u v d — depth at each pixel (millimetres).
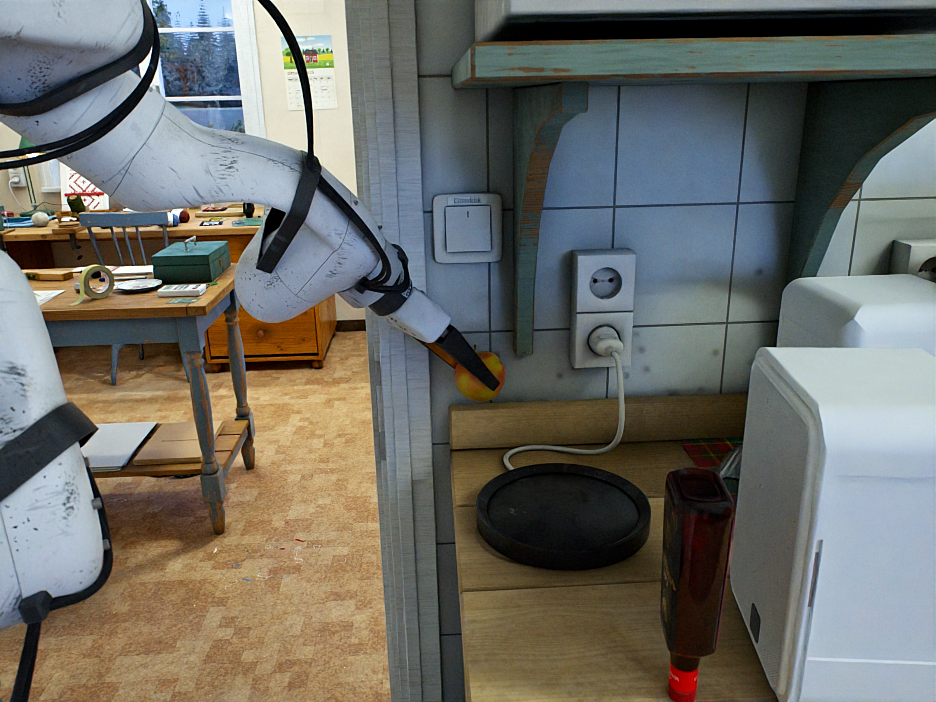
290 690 1789
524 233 834
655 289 932
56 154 487
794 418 510
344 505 2602
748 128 878
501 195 885
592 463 920
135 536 2441
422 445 968
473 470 909
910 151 897
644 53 486
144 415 3389
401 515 993
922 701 523
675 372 969
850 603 504
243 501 2642
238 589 2165
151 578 2223
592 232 905
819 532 488
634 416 956
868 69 497
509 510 789
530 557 716
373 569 2244
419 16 820
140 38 484
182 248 2509
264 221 709
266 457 2965
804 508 492
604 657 602
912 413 473
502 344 943
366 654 1901
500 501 806
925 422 468
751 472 609
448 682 1102
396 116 840
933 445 464
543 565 714
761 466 583
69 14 434
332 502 2623
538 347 947
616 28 578
